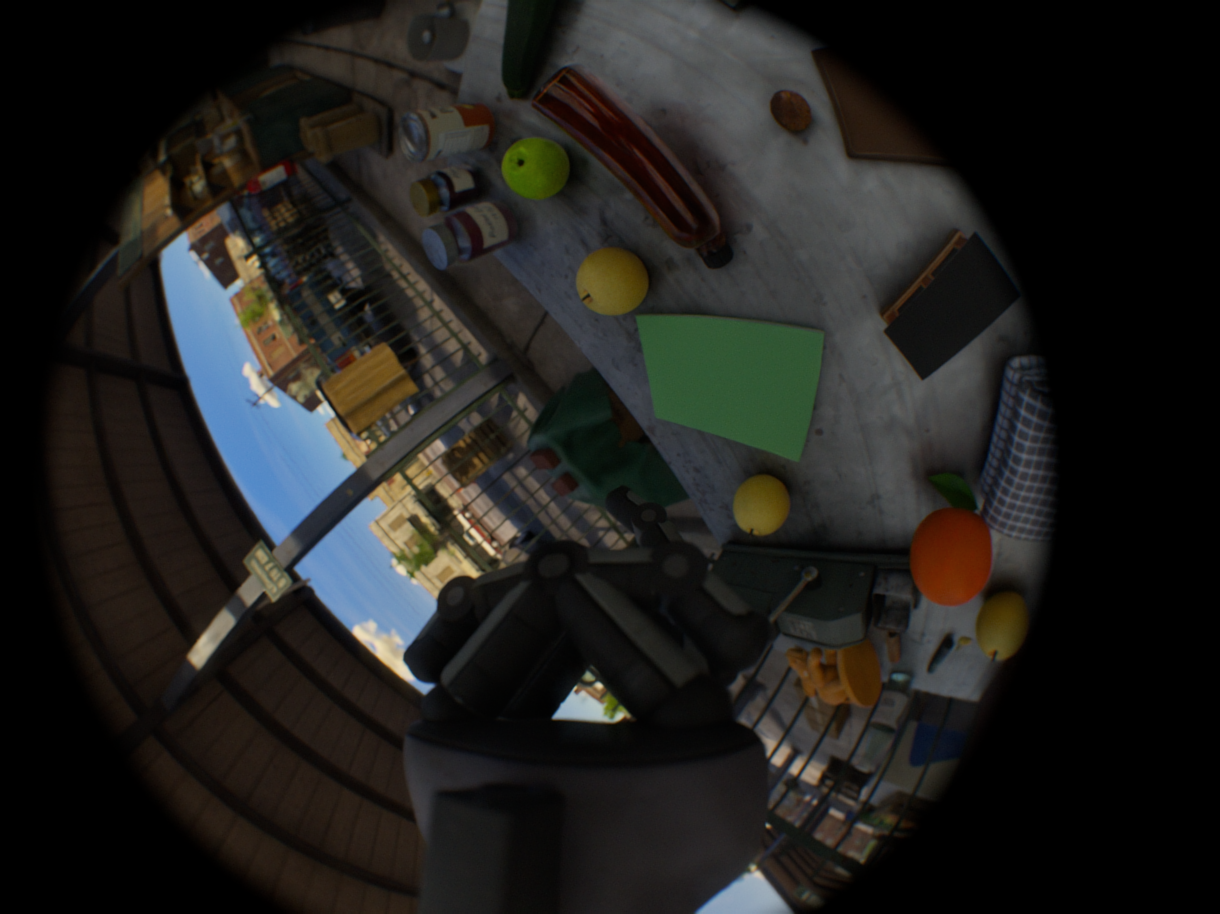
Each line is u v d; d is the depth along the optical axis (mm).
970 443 97
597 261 265
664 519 120
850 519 269
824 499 293
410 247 1899
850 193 87
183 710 940
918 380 128
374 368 1800
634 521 126
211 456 3302
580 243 322
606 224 277
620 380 467
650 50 80
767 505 317
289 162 911
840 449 240
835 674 354
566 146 216
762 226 166
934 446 136
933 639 179
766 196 142
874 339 149
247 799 828
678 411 404
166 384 2643
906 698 210
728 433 358
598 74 122
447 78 587
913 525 186
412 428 1828
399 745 3056
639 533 125
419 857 1532
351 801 1730
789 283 185
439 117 182
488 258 1549
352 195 1727
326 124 781
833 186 94
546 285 425
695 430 415
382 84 679
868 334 151
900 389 149
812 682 399
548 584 76
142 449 1866
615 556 76
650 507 128
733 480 416
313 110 694
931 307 73
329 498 1599
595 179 235
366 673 3861
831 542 314
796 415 259
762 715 676
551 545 86
